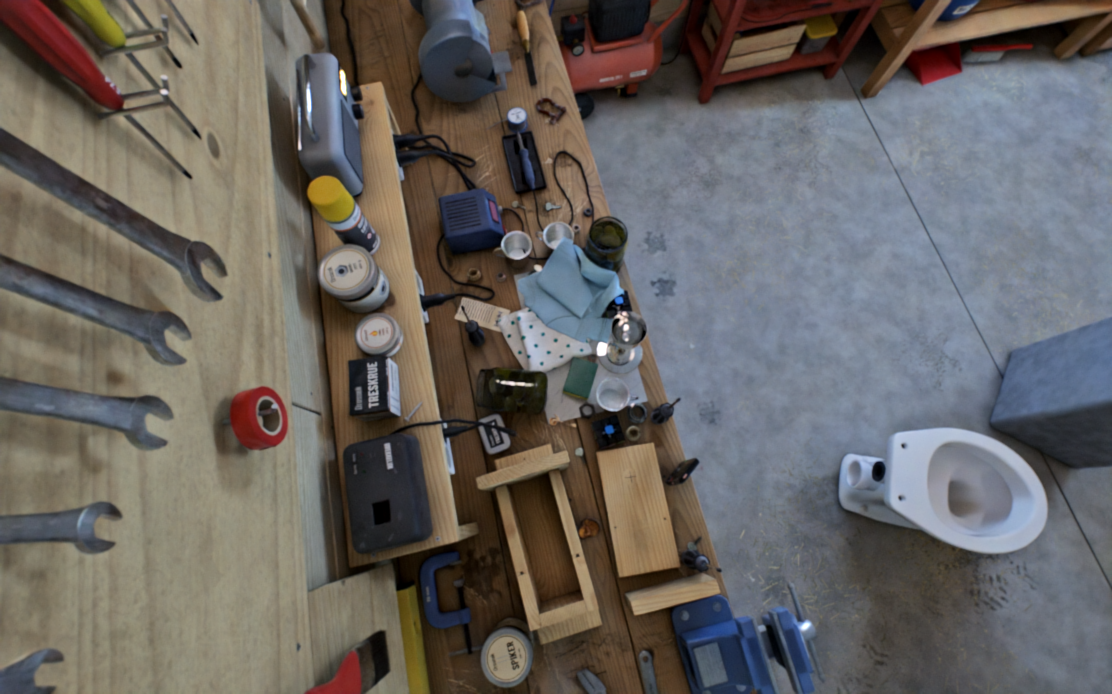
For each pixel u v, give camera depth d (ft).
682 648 3.035
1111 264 7.090
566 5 7.147
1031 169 7.564
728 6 6.811
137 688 1.105
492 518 3.305
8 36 1.153
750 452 6.329
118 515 1.010
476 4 4.649
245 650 1.478
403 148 3.924
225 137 2.053
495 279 3.818
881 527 6.059
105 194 1.170
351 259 2.689
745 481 6.224
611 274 3.621
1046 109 7.893
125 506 1.180
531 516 3.246
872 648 5.676
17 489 0.951
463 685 3.022
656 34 6.863
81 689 0.985
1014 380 6.348
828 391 6.559
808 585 5.872
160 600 1.219
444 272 3.837
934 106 7.917
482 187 4.061
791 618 2.854
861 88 7.982
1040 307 6.900
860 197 7.428
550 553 3.179
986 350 6.719
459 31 3.571
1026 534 4.814
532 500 3.275
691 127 7.812
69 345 1.130
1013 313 6.873
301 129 2.770
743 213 7.354
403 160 3.457
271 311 2.107
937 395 6.539
